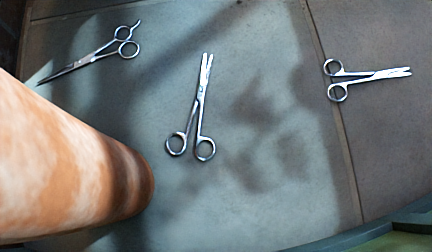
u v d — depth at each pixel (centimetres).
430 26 43.6
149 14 46.3
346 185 32.8
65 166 14.1
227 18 45.6
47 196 11.6
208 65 41.8
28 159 10.7
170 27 45.1
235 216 31.8
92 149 19.2
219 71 41.6
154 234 30.5
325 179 33.6
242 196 33.1
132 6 47.5
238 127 37.7
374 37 43.1
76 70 42.0
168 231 30.8
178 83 40.8
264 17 45.5
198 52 43.0
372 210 30.5
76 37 44.7
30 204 10.0
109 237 29.9
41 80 40.6
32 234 10.6
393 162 33.6
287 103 39.0
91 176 17.2
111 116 38.6
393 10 45.3
